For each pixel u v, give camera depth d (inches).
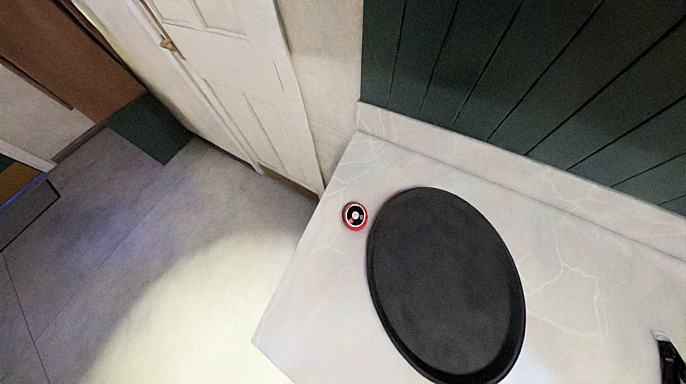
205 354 39.94
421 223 15.03
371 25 12.49
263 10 15.68
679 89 7.37
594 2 7.16
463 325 11.50
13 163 63.74
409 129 17.23
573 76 9.15
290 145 36.54
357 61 15.56
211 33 22.44
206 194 61.55
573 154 11.77
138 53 39.55
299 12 14.83
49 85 32.46
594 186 12.26
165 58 34.34
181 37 26.42
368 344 11.46
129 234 55.54
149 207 60.17
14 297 47.12
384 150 19.38
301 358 11.27
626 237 13.57
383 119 17.93
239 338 41.22
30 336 42.25
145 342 41.35
